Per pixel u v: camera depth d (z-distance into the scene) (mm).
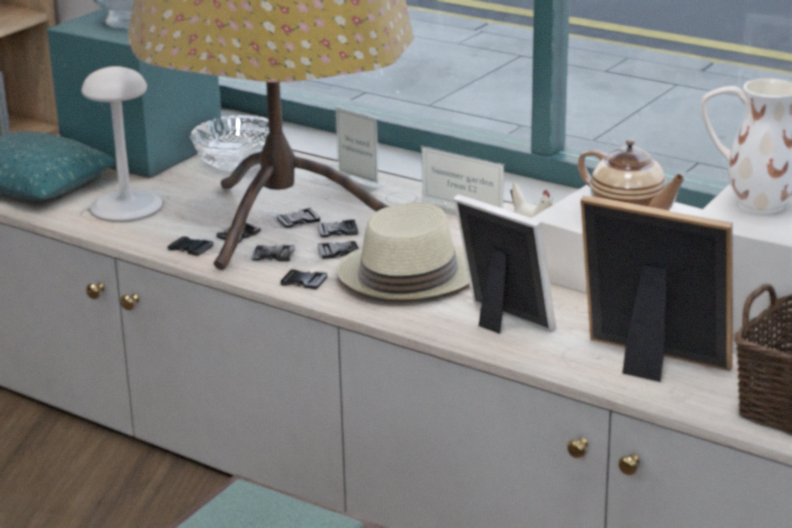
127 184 3259
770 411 2446
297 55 2789
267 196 3330
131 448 3284
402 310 2845
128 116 3394
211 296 3005
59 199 3337
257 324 2961
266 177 3082
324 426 2960
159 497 3118
